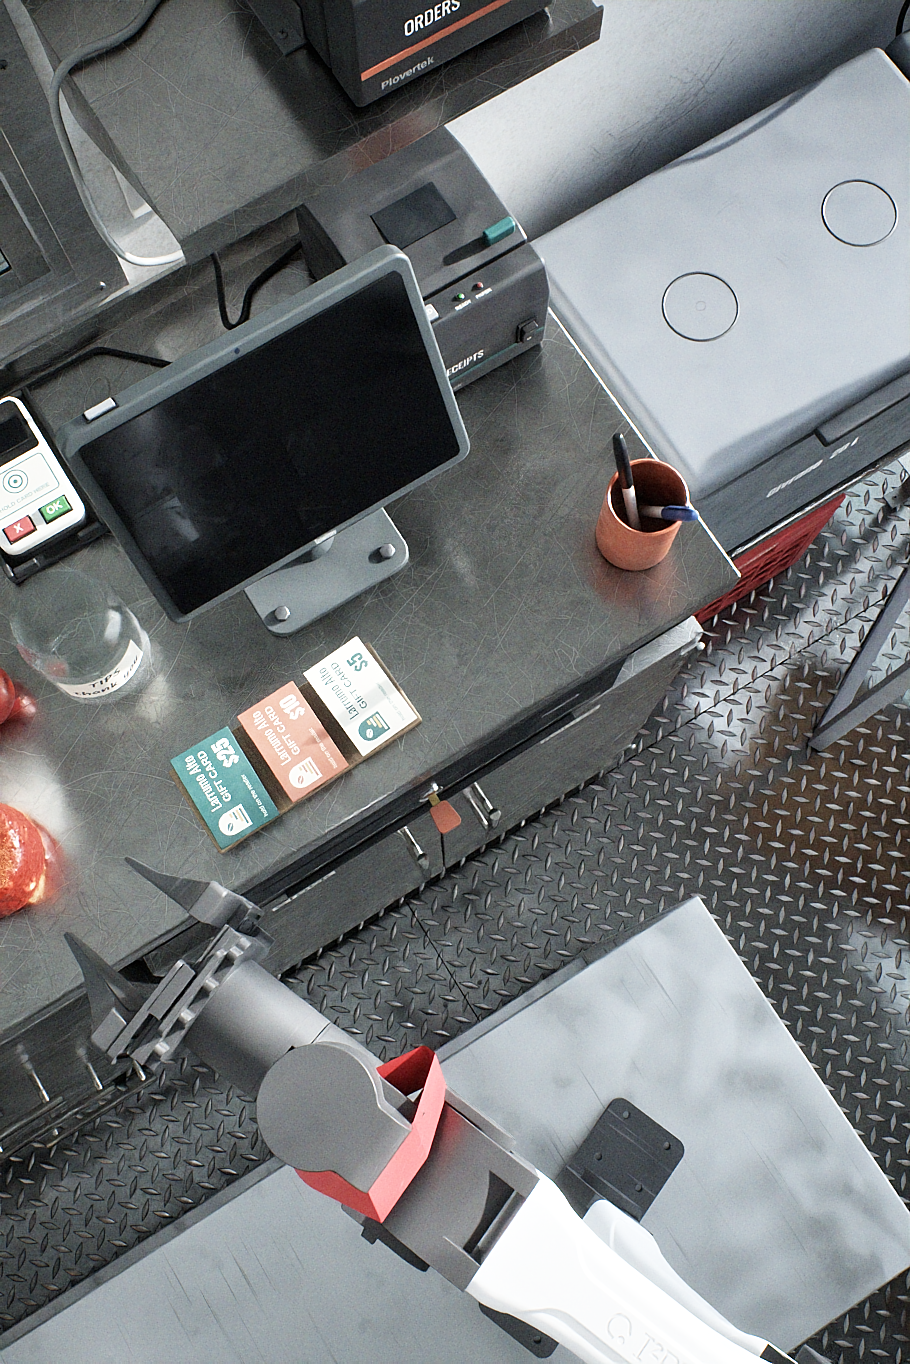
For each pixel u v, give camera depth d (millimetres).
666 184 1366
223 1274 1051
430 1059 677
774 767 2010
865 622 2065
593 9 803
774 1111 1077
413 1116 649
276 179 784
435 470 992
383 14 726
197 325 1182
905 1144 1877
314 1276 1050
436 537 1131
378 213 1069
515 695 1096
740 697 2037
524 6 789
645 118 1402
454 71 801
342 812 1074
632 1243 870
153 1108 1899
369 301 870
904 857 1975
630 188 1367
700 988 1101
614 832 1989
